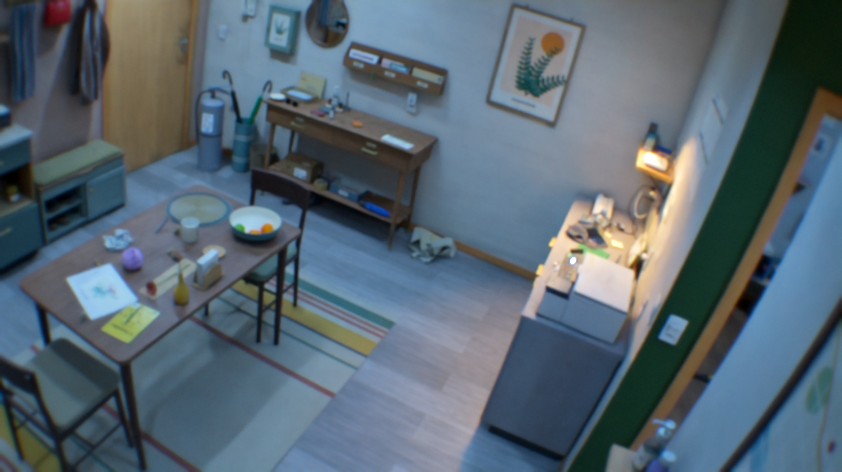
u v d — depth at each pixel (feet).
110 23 11.646
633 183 12.097
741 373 3.201
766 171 5.607
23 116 10.411
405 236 14.589
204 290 7.416
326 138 13.271
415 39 12.793
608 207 11.779
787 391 2.326
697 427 3.591
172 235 8.303
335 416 9.206
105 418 7.935
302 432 8.752
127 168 14.281
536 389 8.724
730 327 14.039
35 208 10.073
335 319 11.291
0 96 9.628
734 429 2.921
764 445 2.363
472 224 14.134
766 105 5.338
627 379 7.366
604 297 7.953
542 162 12.779
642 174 11.934
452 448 9.116
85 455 6.613
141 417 8.169
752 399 2.850
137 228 8.248
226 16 14.551
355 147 13.054
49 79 10.709
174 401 8.627
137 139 14.227
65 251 11.081
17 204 9.795
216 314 10.631
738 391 3.123
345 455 8.567
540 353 8.430
